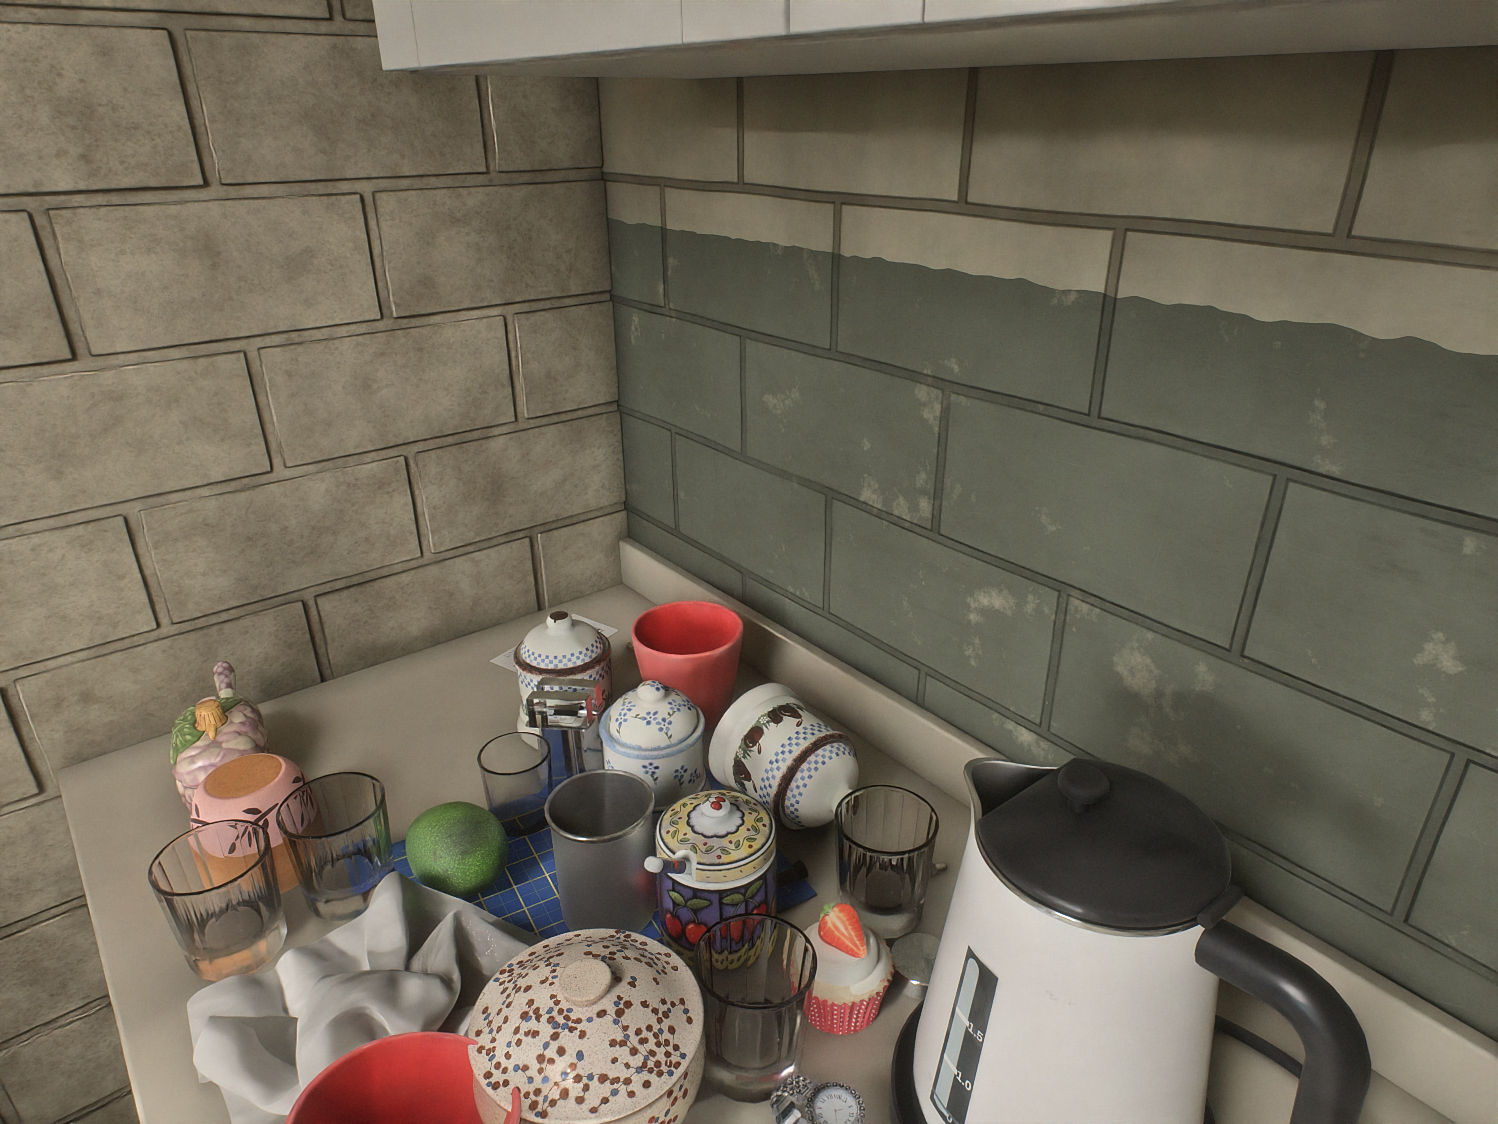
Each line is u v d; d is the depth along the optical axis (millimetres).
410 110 872
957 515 755
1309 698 575
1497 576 482
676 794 782
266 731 853
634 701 780
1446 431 482
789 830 774
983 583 754
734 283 892
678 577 1090
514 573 1105
